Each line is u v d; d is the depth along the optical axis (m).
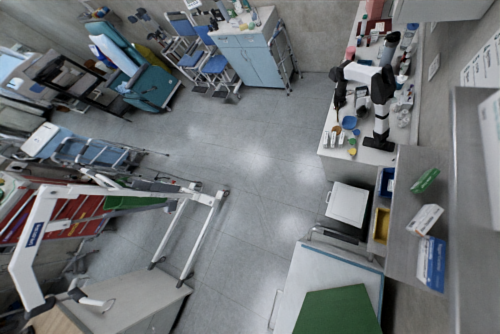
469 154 0.225
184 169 2.306
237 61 2.133
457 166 0.223
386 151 0.882
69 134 1.851
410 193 0.443
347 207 1.167
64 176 1.799
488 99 0.230
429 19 0.554
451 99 0.267
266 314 1.453
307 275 0.684
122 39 2.200
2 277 1.716
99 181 1.140
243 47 1.888
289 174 1.926
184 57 2.421
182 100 2.938
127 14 2.430
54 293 1.995
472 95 0.256
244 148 2.219
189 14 2.144
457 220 0.200
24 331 1.070
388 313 0.719
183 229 1.950
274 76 2.210
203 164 2.266
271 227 1.736
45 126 1.817
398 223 0.423
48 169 1.847
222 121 2.511
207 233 1.865
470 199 0.205
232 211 1.903
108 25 2.061
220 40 1.881
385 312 0.752
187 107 2.830
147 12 2.156
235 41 1.836
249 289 1.557
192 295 1.646
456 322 0.169
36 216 0.863
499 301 0.167
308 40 2.029
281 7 1.756
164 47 2.468
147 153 2.570
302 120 2.188
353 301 0.524
